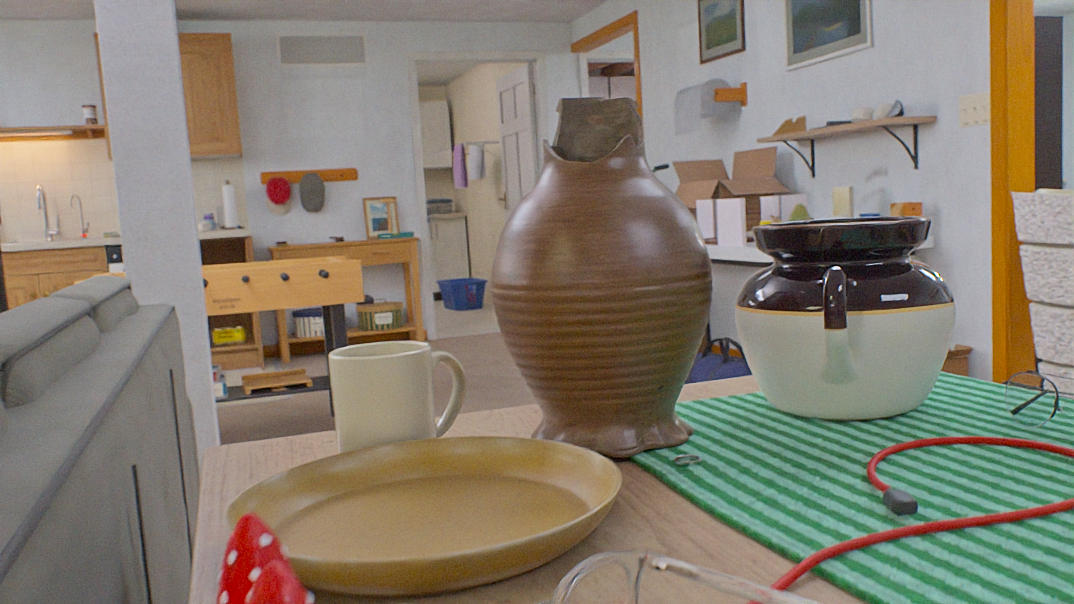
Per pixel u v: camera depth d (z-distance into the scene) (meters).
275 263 4.310
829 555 0.487
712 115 4.971
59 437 0.693
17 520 0.511
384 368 0.689
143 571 0.872
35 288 5.463
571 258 0.670
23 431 0.718
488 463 0.681
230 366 5.918
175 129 2.390
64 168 5.968
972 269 3.435
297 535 0.571
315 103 6.442
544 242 0.682
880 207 3.884
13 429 0.727
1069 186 8.033
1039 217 2.941
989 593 0.438
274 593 0.269
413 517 0.591
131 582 0.805
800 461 0.669
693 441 0.741
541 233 0.686
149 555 0.922
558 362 0.692
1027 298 3.312
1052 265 2.940
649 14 5.738
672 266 0.679
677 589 0.474
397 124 6.637
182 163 2.402
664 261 0.676
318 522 0.593
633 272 0.667
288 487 0.629
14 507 0.525
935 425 0.745
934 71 3.521
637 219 0.677
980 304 3.414
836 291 0.693
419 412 0.707
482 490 0.638
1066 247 2.919
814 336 0.738
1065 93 7.983
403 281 6.749
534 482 0.650
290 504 0.619
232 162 6.293
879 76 3.814
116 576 0.709
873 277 0.737
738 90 4.769
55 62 5.907
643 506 0.605
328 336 4.356
